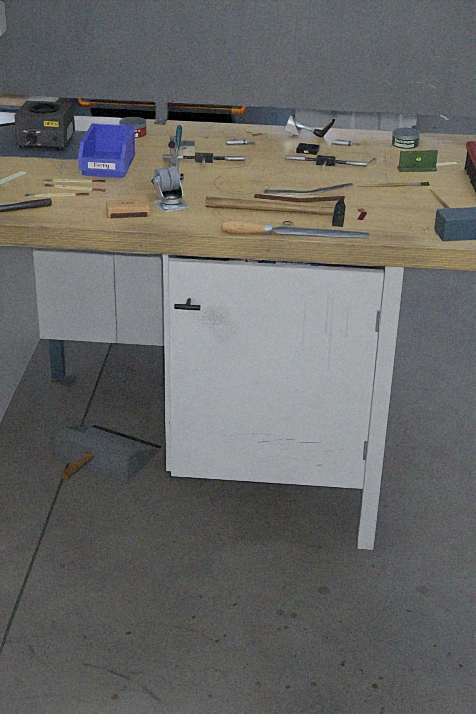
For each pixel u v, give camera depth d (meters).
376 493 2.635
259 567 2.661
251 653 2.421
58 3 2.737
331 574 2.646
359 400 2.481
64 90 2.849
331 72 2.771
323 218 2.354
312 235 2.271
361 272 2.320
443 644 2.458
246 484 2.941
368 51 2.737
